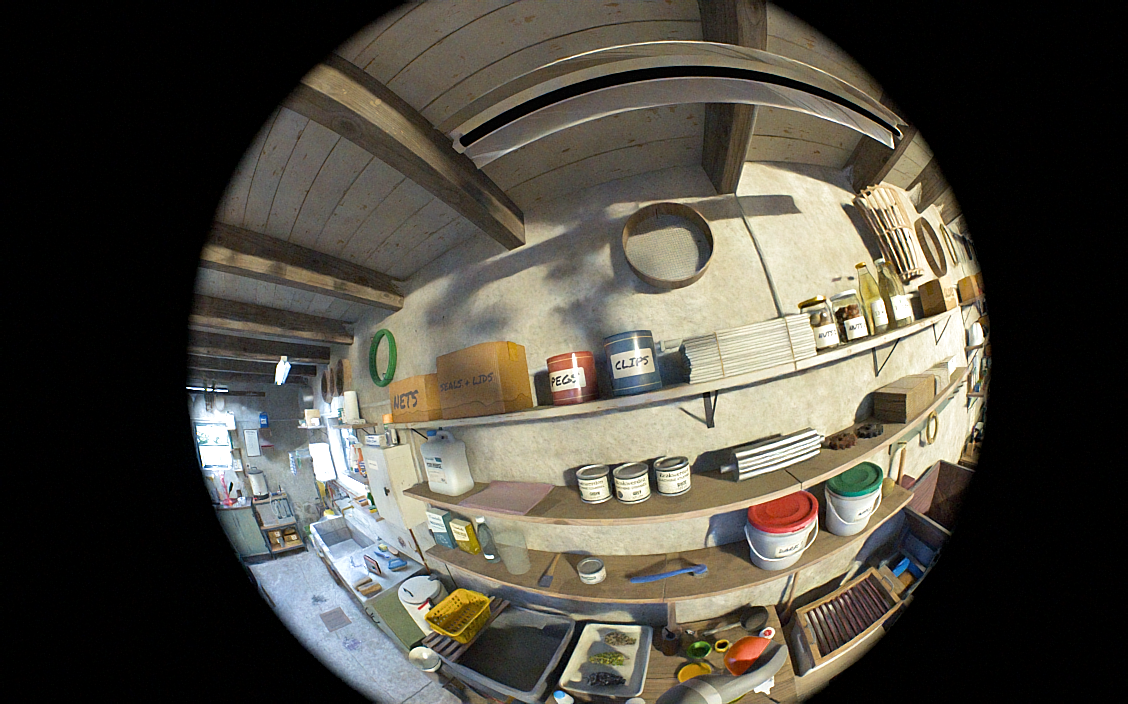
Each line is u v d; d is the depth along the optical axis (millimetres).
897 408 332
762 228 660
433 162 418
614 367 607
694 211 665
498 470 900
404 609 687
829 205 552
